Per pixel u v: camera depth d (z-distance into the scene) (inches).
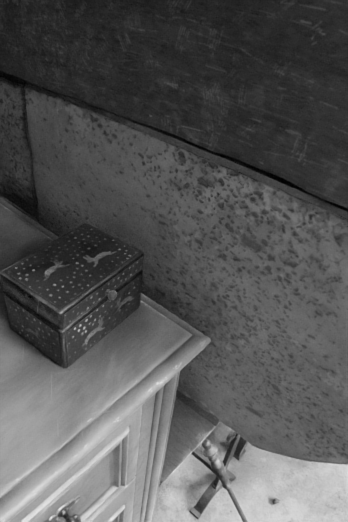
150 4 14.72
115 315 18.35
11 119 24.53
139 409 18.73
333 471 52.44
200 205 17.51
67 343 16.06
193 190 17.40
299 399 18.66
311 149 13.25
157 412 21.13
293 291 16.28
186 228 18.66
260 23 12.50
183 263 19.86
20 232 23.92
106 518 22.13
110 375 16.82
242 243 16.92
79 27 17.44
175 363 17.83
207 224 17.74
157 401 20.52
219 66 14.09
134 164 18.93
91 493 19.06
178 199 18.15
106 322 17.94
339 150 12.66
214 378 22.32
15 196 28.97
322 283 15.19
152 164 18.23
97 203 22.11
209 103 15.00
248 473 51.62
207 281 19.26
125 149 18.86
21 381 16.14
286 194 14.64
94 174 21.19
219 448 54.12
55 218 25.72
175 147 16.95
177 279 20.64
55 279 16.32
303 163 13.64
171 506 47.56
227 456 42.55
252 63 13.28
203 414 24.81
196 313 20.83
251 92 13.74
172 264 20.39
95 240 18.58
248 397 21.16
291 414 19.50
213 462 32.50
